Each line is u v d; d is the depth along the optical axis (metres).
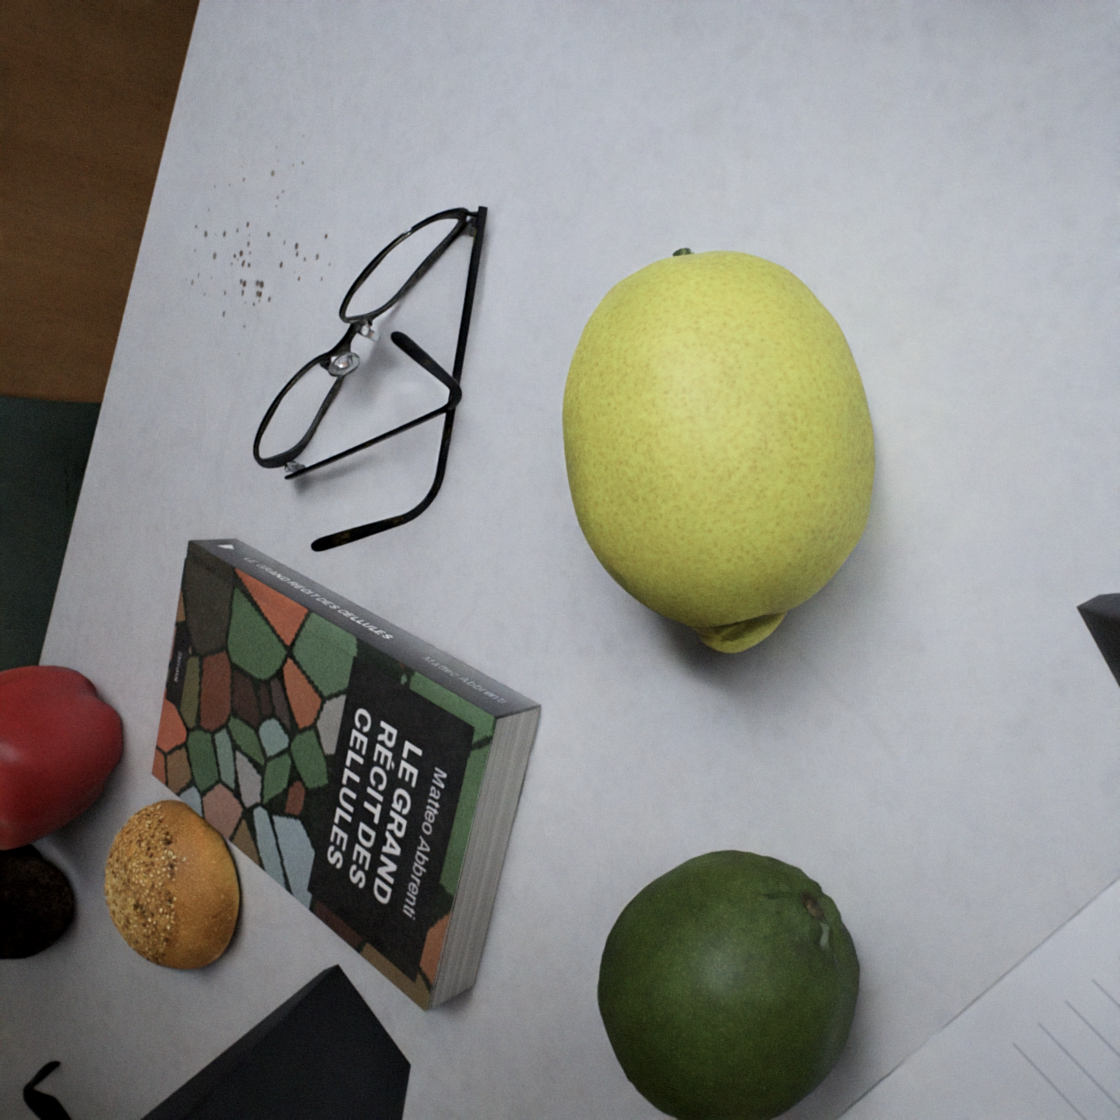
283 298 0.404
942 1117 0.250
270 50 0.403
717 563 0.216
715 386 0.210
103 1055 0.521
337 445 0.387
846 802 0.264
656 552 0.221
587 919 0.320
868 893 0.262
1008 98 0.233
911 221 0.248
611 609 0.309
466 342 0.338
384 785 0.342
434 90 0.347
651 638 0.300
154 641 0.475
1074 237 0.226
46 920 0.507
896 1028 0.258
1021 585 0.236
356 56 0.372
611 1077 0.316
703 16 0.282
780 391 0.209
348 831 0.355
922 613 0.250
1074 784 0.230
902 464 0.252
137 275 0.472
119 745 0.483
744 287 0.218
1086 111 0.223
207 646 0.406
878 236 0.253
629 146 0.299
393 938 0.341
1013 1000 0.238
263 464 0.377
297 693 0.370
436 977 0.331
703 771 0.291
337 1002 0.073
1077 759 0.230
